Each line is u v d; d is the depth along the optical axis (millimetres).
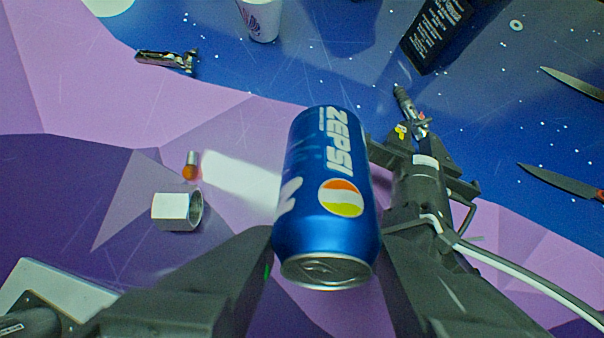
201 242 363
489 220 400
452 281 106
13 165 372
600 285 386
